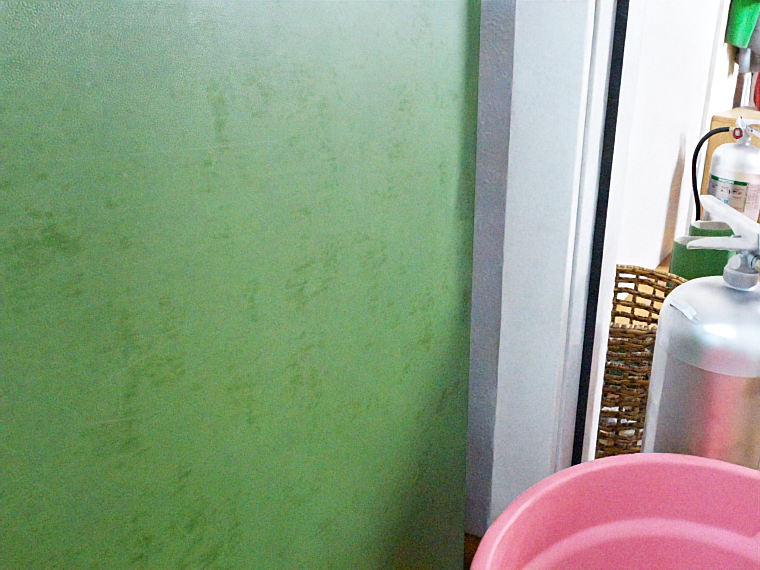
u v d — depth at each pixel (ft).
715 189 6.824
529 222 2.194
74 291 0.979
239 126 1.189
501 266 2.339
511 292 2.297
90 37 0.927
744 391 2.400
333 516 1.703
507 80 2.118
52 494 1.011
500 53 2.097
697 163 7.765
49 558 1.027
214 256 1.197
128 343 1.076
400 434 1.929
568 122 2.048
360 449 1.754
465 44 1.823
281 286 1.366
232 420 1.317
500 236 2.302
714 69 7.407
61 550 1.042
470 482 2.697
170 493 1.214
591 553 2.026
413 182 1.728
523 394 2.419
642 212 5.929
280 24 1.227
